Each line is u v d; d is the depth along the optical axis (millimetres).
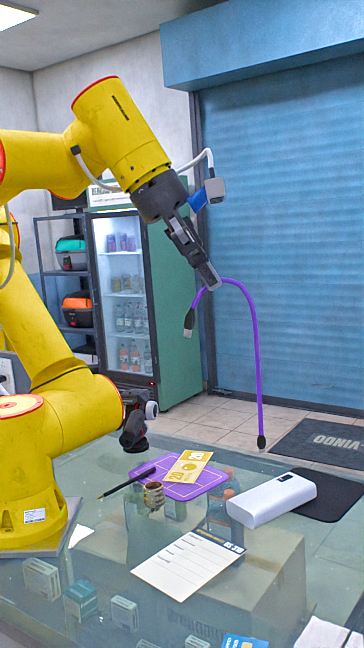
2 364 1625
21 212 4972
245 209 3949
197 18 3523
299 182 3676
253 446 3397
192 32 3563
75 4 3512
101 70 4505
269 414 3900
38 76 4939
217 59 3497
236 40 3397
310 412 3879
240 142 3879
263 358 4080
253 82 3740
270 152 3759
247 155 3864
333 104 3457
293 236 3773
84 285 5084
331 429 3547
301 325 3851
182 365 4196
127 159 736
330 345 3753
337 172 3517
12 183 734
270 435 3541
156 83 4216
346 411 3771
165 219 743
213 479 1065
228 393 4327
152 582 781
